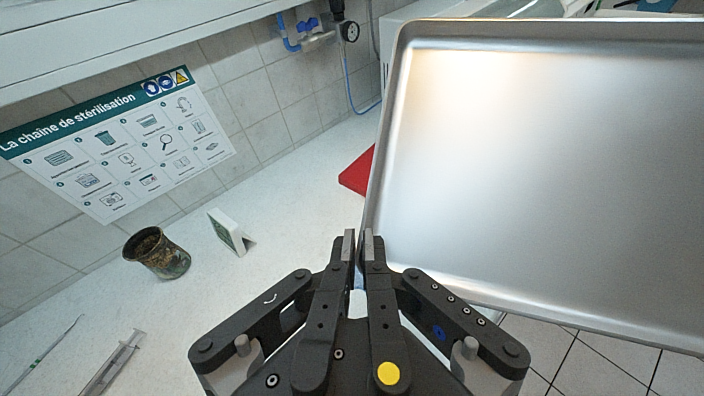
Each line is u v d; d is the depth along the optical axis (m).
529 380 1.033
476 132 0.177
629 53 0.163
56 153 0.416
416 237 0.176
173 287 0.495
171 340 0.430
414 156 0.183
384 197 0.184
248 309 0.113
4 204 0.407
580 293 0.153
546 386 1.015
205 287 0.487
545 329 1.142
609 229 0.154
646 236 0.150
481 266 0.166
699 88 0.154
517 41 0.177
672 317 0.143
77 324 0.469
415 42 0.193
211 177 0.617
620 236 0.153
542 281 0.158
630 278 0.149
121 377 0.402
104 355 0.427
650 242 0.149
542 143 0.167
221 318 0.444
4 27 0.300
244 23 0.461
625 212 0.154
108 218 0.513
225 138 0.590
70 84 0.390
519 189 0.167
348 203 0.583
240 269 0.503
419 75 0.190
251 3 0.453
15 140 0.380
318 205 0.589
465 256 0.169
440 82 0.186
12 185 0.403
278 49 0.572
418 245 0.175
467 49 0.185
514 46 0.178
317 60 0.650
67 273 0.515
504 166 0.170
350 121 0.805
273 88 0.611
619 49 0.165
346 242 0.158
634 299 0.148
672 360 1.021
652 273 0.148
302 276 0.128
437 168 0.179
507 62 0.178
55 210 0.453
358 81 0.779
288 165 0.698
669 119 0.155
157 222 0.584
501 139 0.173
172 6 0.387
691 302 0.142
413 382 0.083
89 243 0.514
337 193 0.607
